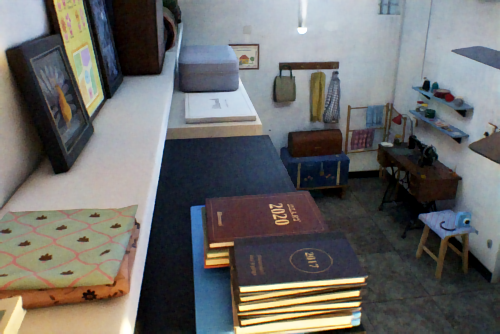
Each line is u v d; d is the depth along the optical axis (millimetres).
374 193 5123
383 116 5315
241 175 1203
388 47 5045
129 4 1898
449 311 3299
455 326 3156
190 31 4605
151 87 1802
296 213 820
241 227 771
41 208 848
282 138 5175
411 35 4789
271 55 4836
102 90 1573
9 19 923
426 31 4455
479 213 3731
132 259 694
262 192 1109
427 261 3887
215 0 4550
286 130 5152
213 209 831
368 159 5469
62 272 596
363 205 4844
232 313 670
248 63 4804
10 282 569
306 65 4922
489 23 3523
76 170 1017
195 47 2479
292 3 4697
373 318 3220
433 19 4340
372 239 4207
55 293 587
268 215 812
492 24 3488
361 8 4845
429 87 4315
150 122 1364
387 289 3526
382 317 3231
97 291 596
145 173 1007
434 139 4398
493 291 3521
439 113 4291
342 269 621
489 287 3566
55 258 626
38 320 571
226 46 2534
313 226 777
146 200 885
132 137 1233
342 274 610
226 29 4663
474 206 3796
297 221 792
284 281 595
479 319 3225
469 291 3517
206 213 816
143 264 764
